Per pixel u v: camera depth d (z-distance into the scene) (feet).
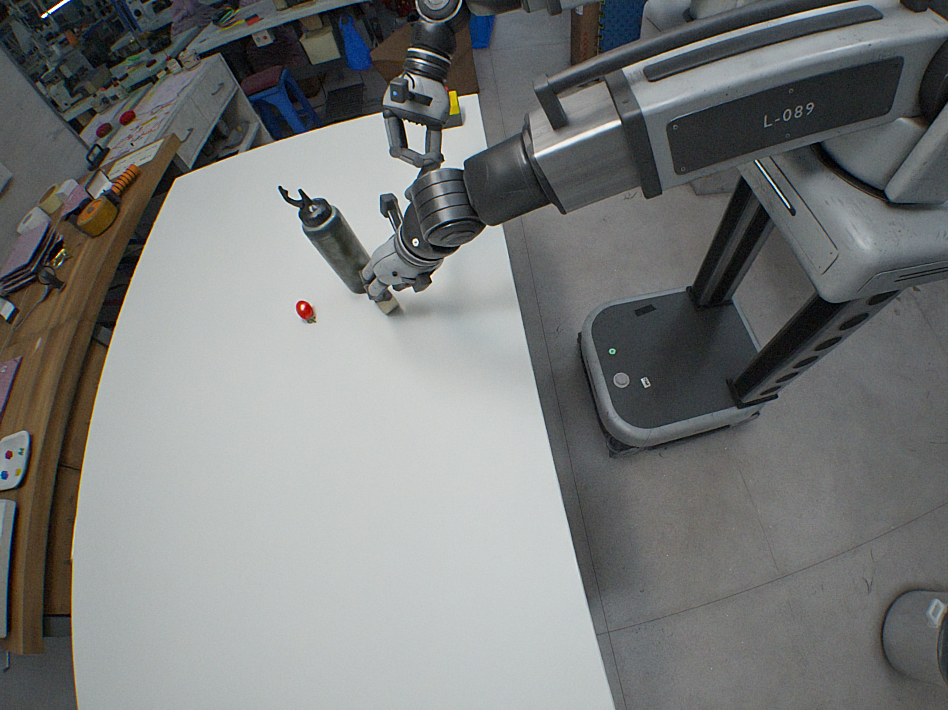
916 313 5.271
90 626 1.120
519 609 1.376
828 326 2.283
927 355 4.949
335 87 7.788
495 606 1.377
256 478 1.539
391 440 1.648
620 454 4.036
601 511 4.015
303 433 1.643
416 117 1.494
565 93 7.462
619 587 3.686
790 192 1.202
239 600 1.303
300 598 1.337
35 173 2.389
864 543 3.852
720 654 3.397
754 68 0.767
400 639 1.303
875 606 3.543
